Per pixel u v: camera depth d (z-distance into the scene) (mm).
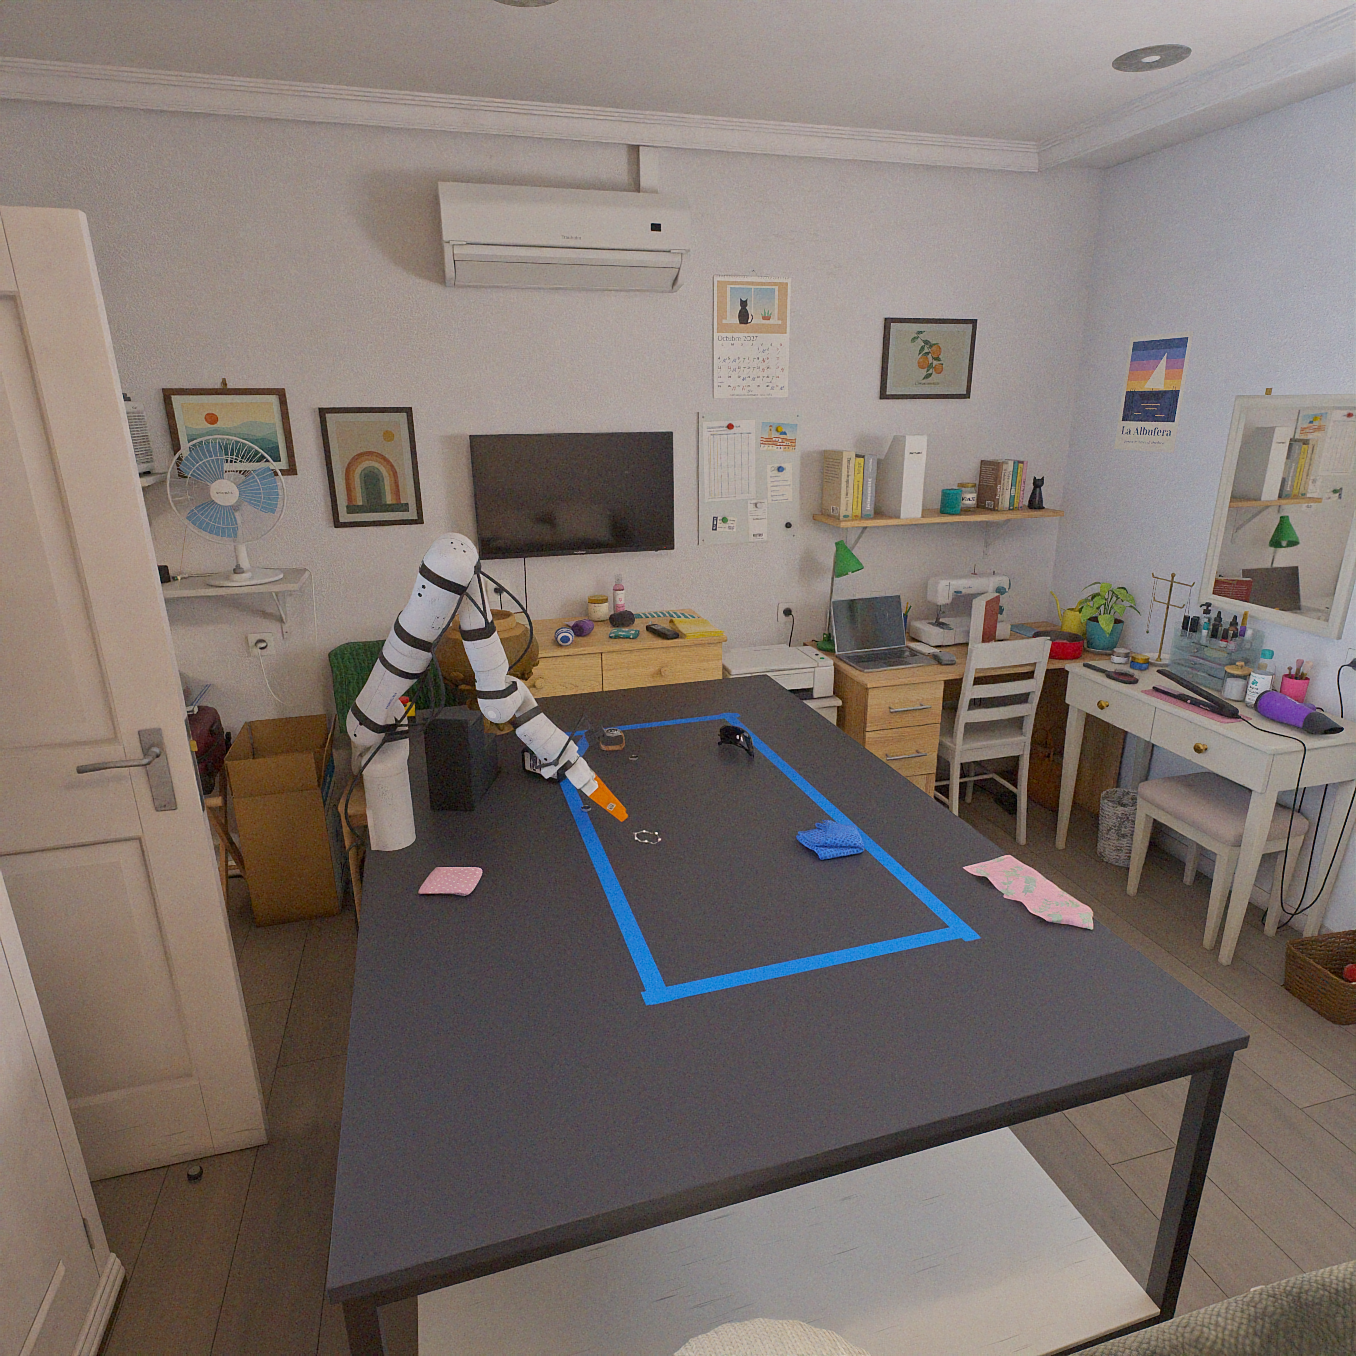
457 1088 1205
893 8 2071
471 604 1646
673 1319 1457
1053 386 3612
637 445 3123
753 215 3083
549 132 2778
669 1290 1505
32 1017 1524
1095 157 3219
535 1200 1035
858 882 1710
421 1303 1487
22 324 1484
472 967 1462
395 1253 973
